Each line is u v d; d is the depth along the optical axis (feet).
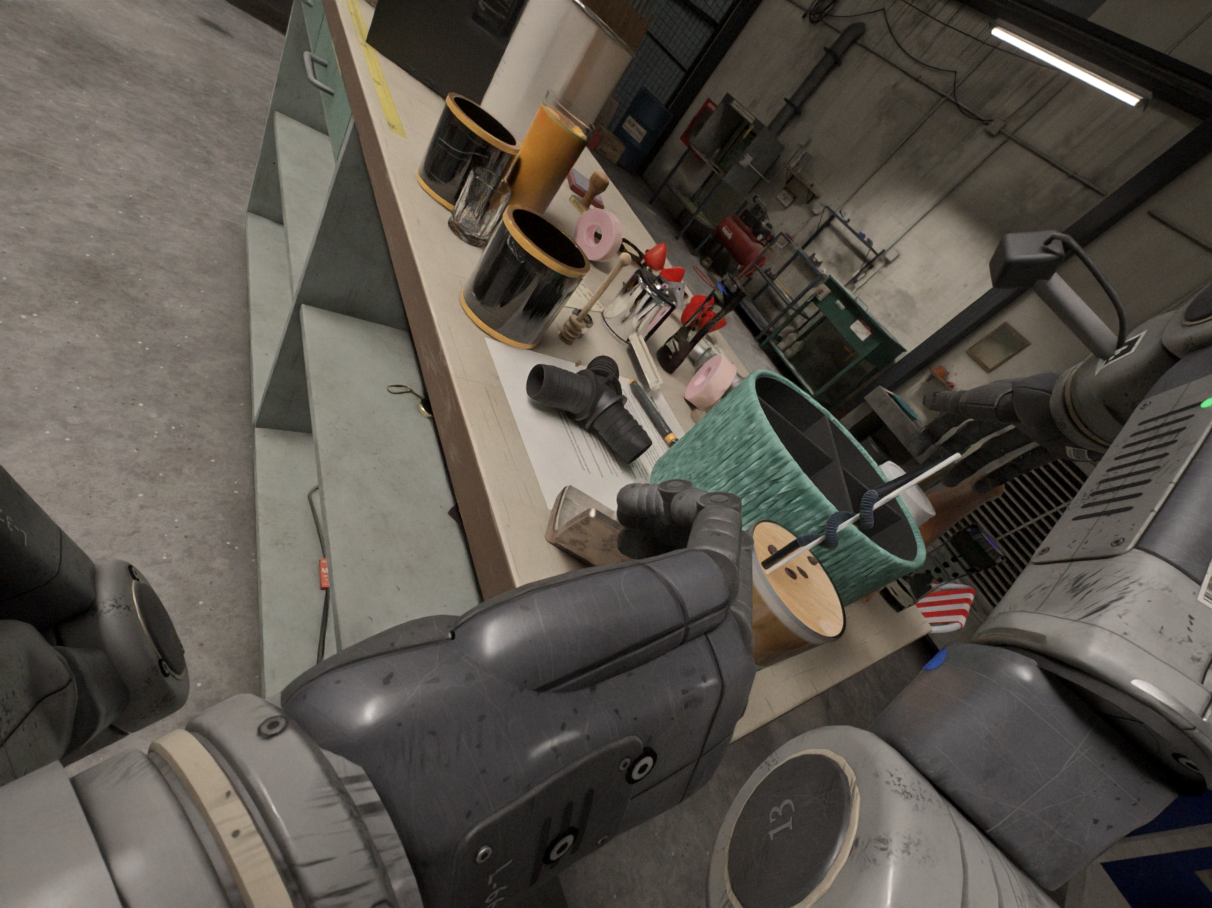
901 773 0.518
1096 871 6.465
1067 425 0.986
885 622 1.912
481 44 2.483
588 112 1.993
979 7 14.535
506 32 18.966
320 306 3.196
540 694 0.304
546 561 1.057
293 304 3.144
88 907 0.167
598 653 0.322
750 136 19.312
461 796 0.263
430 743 0.263
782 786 0.610
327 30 3.108
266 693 2.821
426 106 2.400
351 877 0.213
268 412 3.711
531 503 1.139
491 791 0.272
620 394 1.490
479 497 1.098
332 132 2.784
